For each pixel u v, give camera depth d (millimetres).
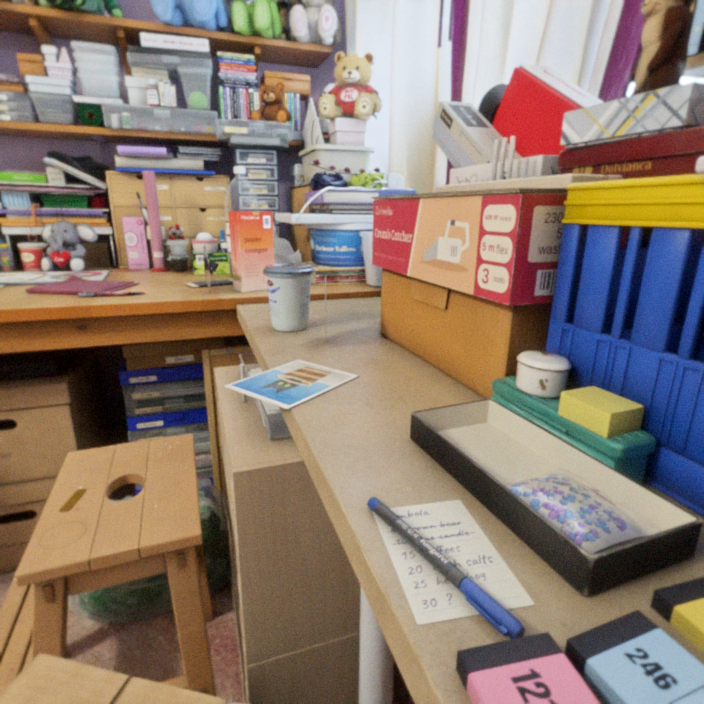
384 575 299
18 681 336
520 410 474
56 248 1457
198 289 1232
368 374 661
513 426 471
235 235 1162
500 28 928
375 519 352
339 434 484
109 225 1607
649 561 299
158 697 334
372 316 1019
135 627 1108
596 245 428
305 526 641
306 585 671
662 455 384
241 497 596
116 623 1118
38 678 339
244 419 727
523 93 752
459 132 809
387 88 1511
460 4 1083
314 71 1904
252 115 1556
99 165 1651
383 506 351
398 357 738
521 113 760
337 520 381
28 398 1161
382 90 1523
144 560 676
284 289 854
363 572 324
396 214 723
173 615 1139
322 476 418
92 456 889
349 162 1450
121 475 827
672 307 367
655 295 378
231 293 1179
